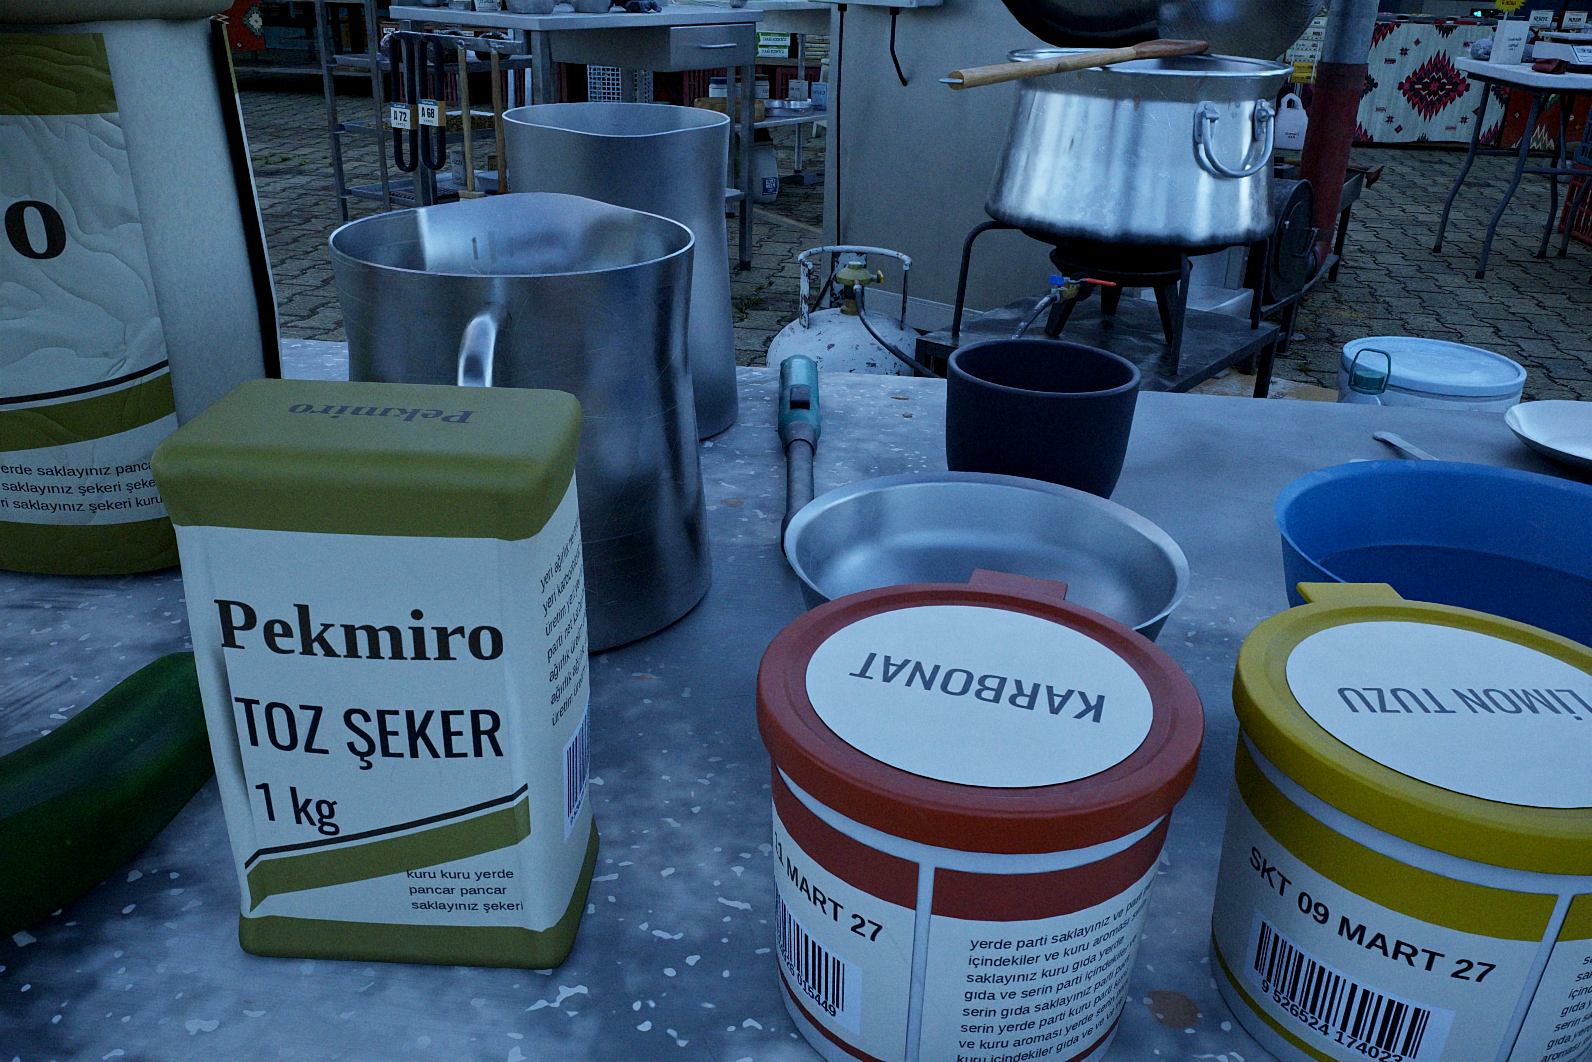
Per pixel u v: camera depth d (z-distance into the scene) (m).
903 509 0.545
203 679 0.316
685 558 0.532
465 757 0.321
